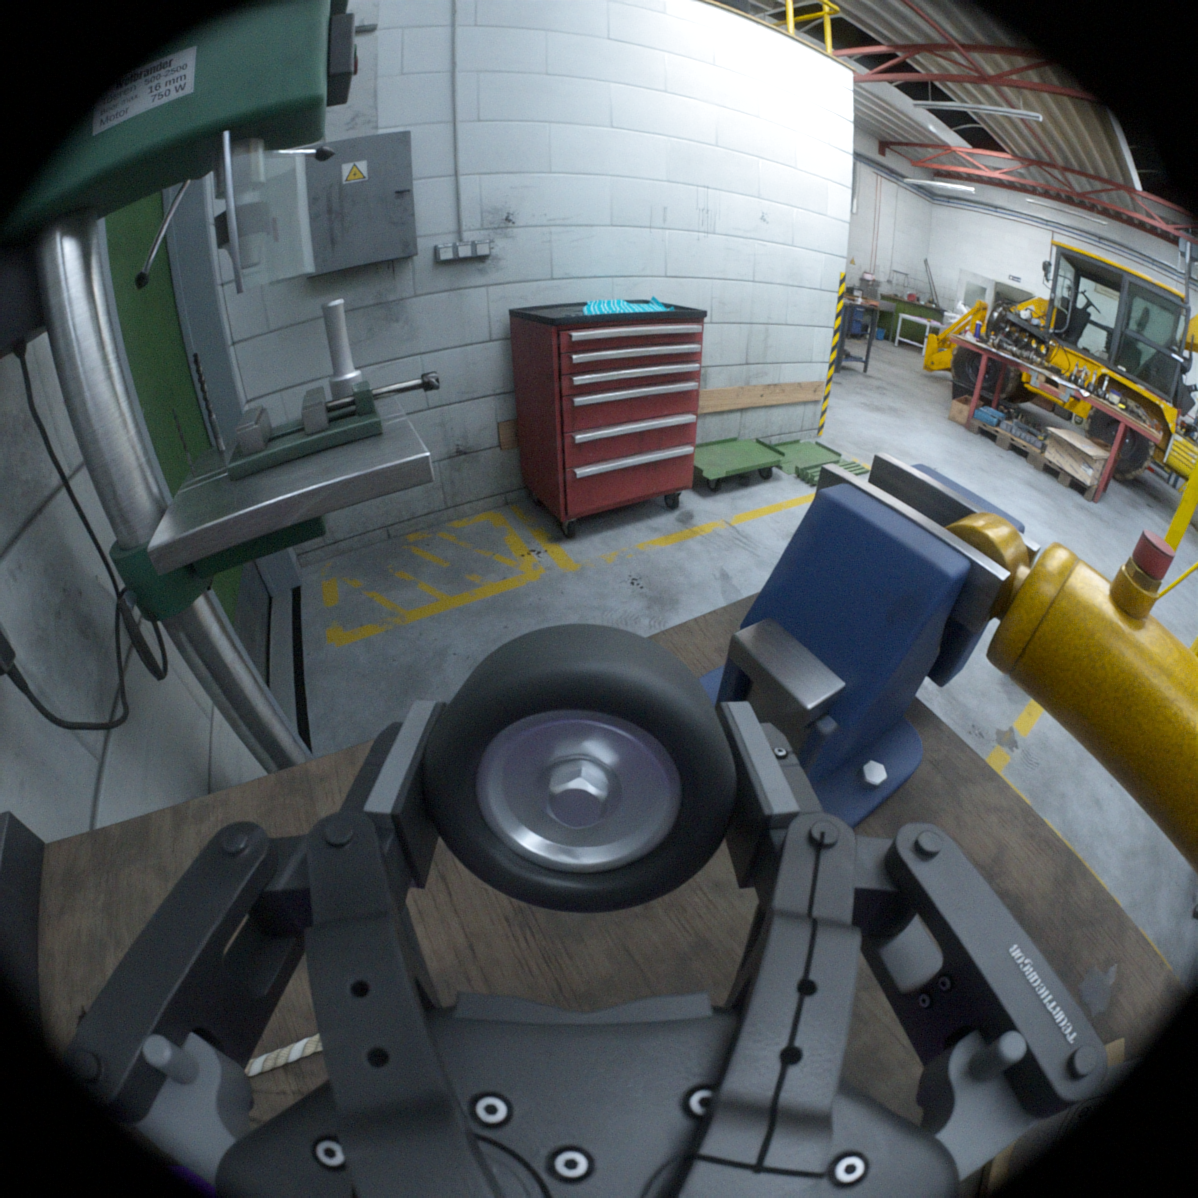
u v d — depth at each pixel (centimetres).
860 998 18.4
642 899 9.1
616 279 200.6
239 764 76.3
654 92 144.4
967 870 5.8
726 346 249.5
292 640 170.4
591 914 23.7
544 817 9.6
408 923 7.2
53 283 18.8
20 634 25.9
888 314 822.8
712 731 8.2
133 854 22.3
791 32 132.5
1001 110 191.1
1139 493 331.1
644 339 172.3
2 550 24.3
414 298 167.3
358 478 39.3
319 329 155.6
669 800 9.0
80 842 21.5
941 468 301.1
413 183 137.1
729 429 285.6
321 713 144.1
